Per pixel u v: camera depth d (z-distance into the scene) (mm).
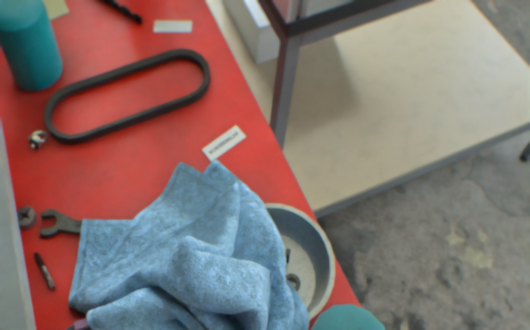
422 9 1735
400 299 1502
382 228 1619
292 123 1520
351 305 374
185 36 639
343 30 902
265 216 455
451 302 1491
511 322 1455
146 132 568
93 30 652
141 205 522
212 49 626
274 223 485
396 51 1645
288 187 525
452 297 1498
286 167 537
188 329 383
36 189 537
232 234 426
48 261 495
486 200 1652
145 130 569
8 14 542
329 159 1451
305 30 854
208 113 577
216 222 448
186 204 499
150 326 365
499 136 1482
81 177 542
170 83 602
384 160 1441
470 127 1485
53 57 589
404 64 1616
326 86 1585
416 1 919
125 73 604
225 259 362
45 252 500
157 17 659
